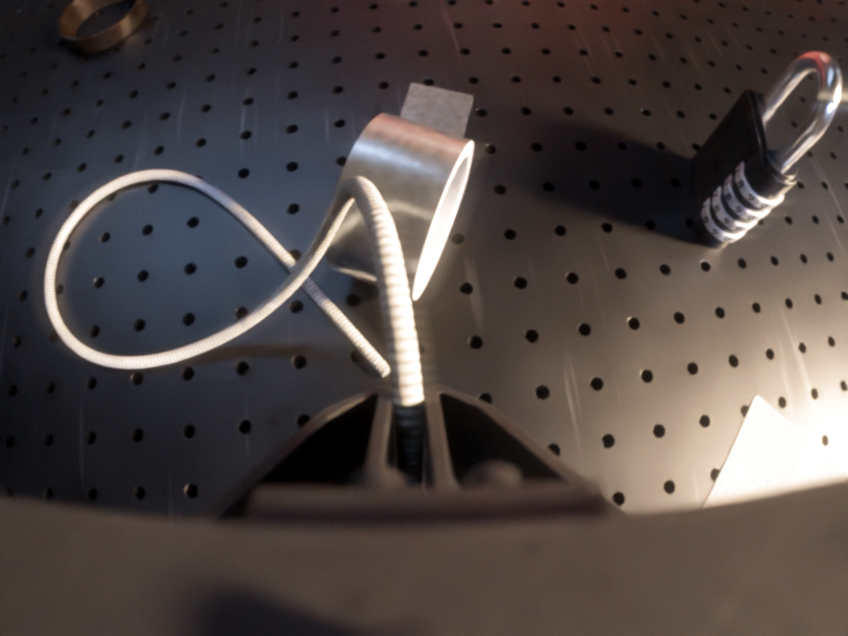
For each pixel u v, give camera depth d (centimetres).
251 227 22.7
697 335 22.5
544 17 29.2
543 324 22.3
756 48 30.3
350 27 28.0
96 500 18.8
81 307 21.6
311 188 24.0
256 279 22.4
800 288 23.7
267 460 7.1
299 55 27.1
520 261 23.2
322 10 28.5
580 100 26.8
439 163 16.8
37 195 23.5
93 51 27.1
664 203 24.8
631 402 21.3
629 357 22.0
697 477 20.3
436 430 7.1
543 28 28.8
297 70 26.6
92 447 19.5
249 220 22.7
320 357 21.4
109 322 21.4
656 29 29.8
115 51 27.7
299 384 20.9
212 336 20.5
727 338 22.5
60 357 20.7
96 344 21.0
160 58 27.0
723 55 29.6
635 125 26.5
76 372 20.5
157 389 20.5
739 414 21.3
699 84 28.2
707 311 22.9
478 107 26.2
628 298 22.9
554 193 24.6
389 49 27.4
